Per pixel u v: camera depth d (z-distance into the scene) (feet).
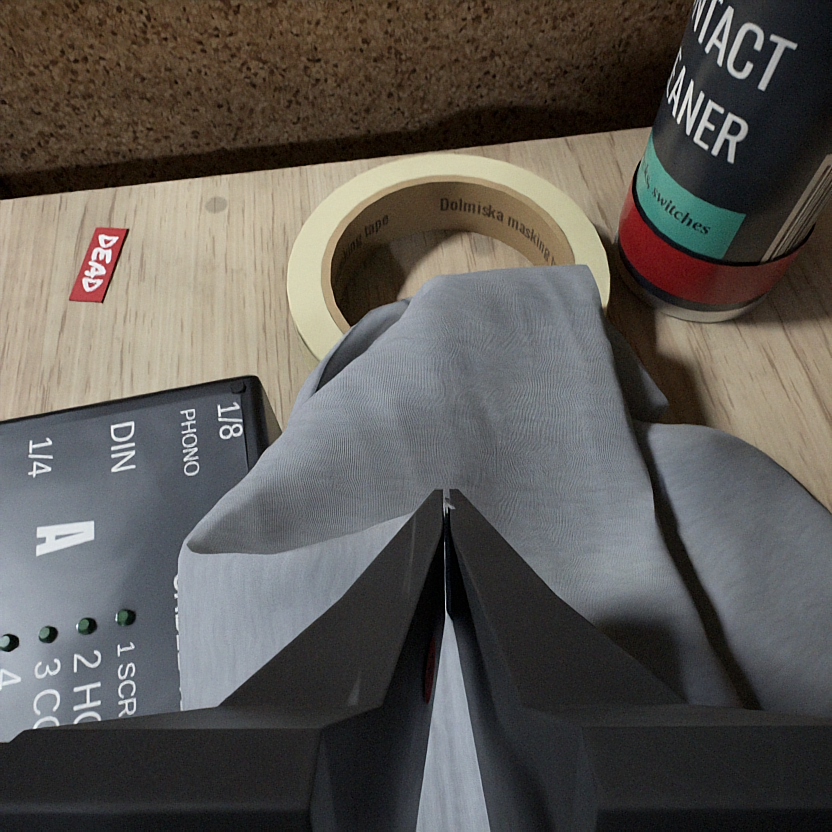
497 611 0.282
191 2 0.874
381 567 0.319
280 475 0.519
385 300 0.833
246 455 0.579
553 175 0.922
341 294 0.831
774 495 0.659
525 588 0.298
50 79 0.936
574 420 0.601
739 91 0.575
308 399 0.558
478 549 0.333
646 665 0.542
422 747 0.324
